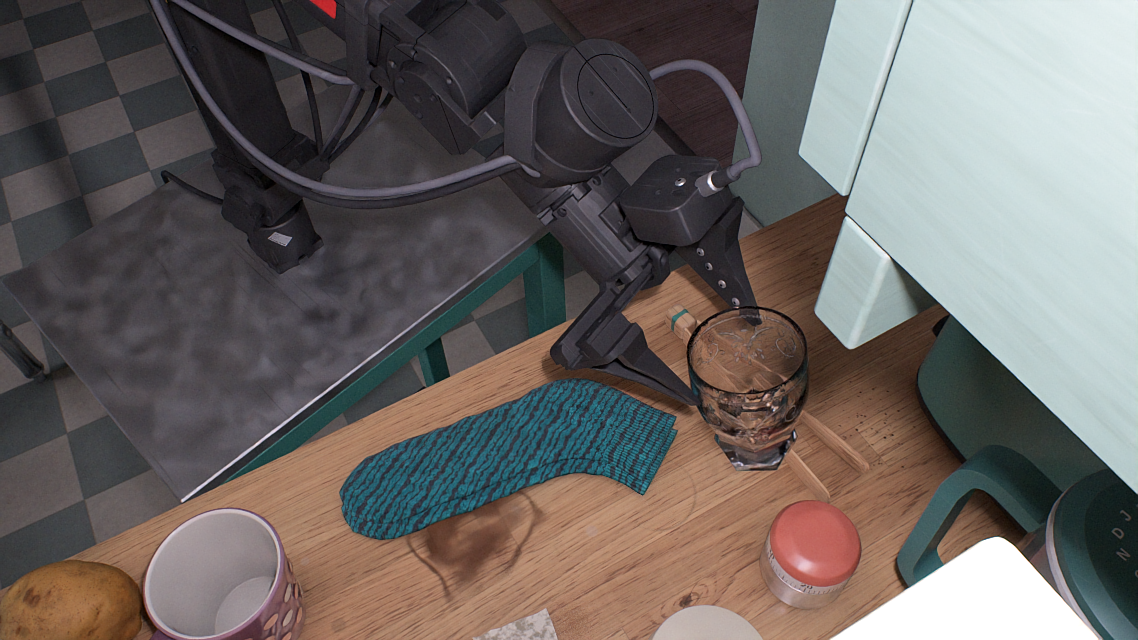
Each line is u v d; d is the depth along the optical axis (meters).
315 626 0.642
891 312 0.228
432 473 0.693
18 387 1.849
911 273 0.197
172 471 0.747
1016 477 0.461
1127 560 0.404
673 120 2.287
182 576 0.599
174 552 0.587
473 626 0.639
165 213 0.923
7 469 1.737
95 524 1.666
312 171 0.785
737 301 0.601
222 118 0.576
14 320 1.952
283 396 0.789
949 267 0.185
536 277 0.970
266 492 0.705
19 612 0.583
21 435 1.782
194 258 0.886
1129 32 0.130
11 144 2.288
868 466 0.689
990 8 0.149
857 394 0.746
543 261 0.942
